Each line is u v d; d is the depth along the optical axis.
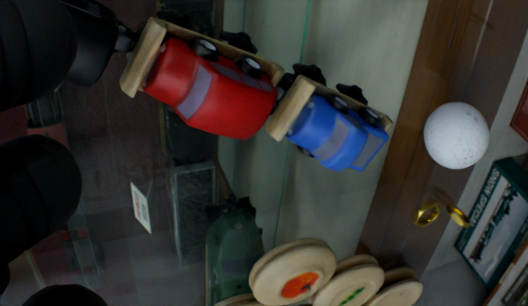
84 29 0.150
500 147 1.908
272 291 0.339
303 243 0.335
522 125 1.757
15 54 0.054
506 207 1.912
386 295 0.407
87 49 0.153
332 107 0.223
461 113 0.278
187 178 0.760
